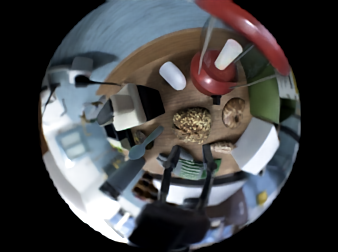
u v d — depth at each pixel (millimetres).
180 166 191
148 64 181
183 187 248
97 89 213
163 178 58
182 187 250
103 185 93
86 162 850
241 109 121
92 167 973
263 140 58
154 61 173
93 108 400
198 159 211
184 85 154
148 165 309
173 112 198
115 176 145
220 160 172
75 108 207
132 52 116
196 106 174
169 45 113
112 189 100
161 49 125
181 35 81
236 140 154
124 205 497
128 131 251
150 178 1224
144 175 1221
